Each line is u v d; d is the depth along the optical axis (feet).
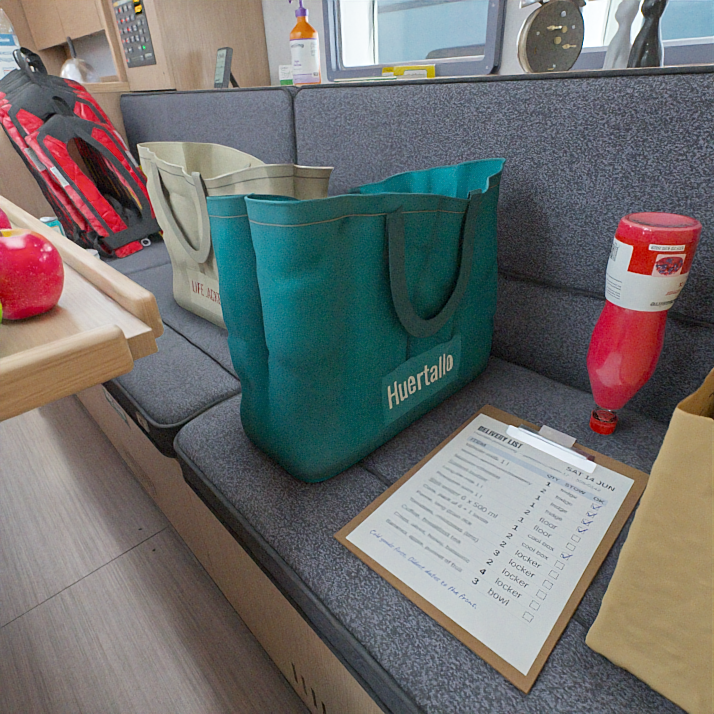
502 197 2.469
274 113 3.648
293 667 2.375
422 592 1.476
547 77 2.176
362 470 1.974
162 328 1.394
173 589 3.171
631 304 1.709
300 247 1.425
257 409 1.959
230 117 4.102
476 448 2.032
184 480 2.368
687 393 2.132
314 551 1.657
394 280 1.662
